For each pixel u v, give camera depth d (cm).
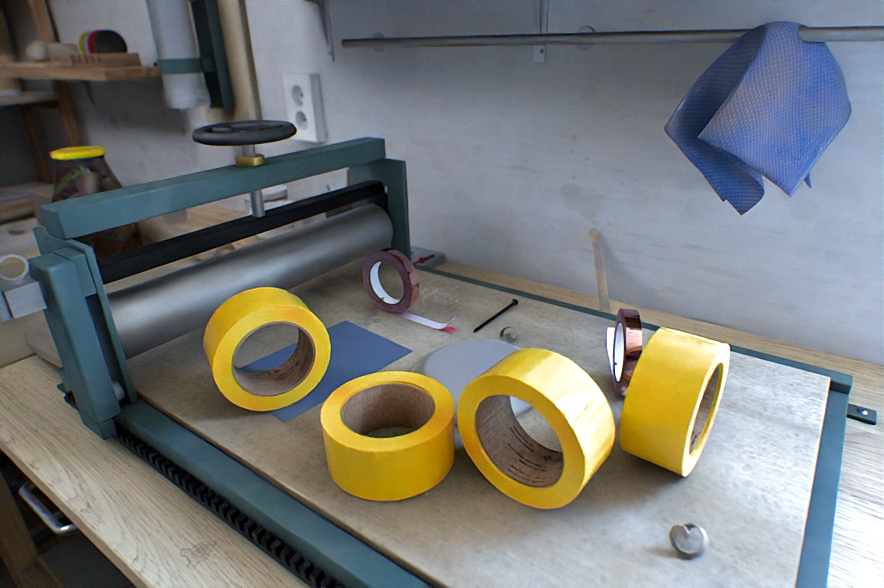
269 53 117.4
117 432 57.6
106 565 119.9
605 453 41.9
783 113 59.7
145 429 54.8
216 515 48.8
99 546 48.9
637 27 74.2
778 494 44.6
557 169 88.2
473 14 87.3
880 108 62.4
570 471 39.8
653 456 44.3
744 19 67.0
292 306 53.3
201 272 66.3
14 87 169.1
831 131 61.2
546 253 94.7
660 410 42.3
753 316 78.4
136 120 159.0
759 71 57.6
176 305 62.7
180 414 56.0
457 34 90.2
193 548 46.5
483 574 38.5
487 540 41.2
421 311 76.1
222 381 52.2
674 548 40.1
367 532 42.1
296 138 118.0
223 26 120.2
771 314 76.9
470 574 38.6
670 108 75.3
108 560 121.1
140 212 58.6
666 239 81.9
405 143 104.3
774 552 39.6
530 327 71.2
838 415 55.9
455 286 83.5
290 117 116.8
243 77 122.2
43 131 200.2
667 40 65.0
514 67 86.4
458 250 105.8
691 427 41.9
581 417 39.3
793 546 40.0
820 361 70.6
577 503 44.2
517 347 63.3
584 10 77.4
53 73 135.6
